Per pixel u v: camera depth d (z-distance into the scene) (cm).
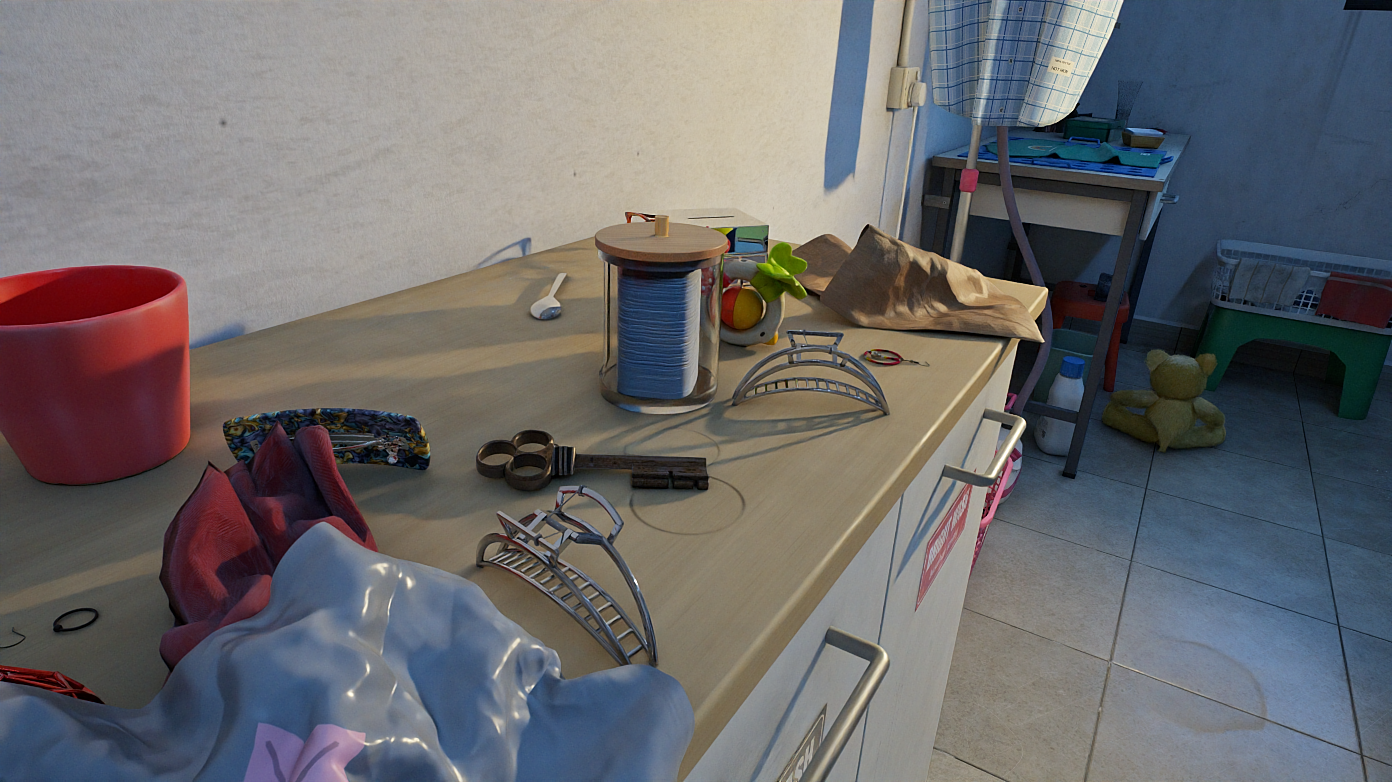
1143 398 239.7
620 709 28.2
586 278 82.4
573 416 53.1
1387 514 213.5
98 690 30.2
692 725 28.2
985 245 304.8
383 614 25.7
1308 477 230.6
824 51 145.7
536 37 85.4
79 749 21.0
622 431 51.4
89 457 42.1
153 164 57.2
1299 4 272.6
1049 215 209.1
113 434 42.2
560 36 88.4
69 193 53.4
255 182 63.7
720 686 31.8
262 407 52.4
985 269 315.6
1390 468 237.8
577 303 74.8
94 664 31.4
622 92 99.8
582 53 92.0
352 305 71.7
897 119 187.5
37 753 20.9
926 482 63.9
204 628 27.6
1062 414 220.4
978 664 155.6
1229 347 280.3
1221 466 234.6
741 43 120.8
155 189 57.7
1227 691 151.7
